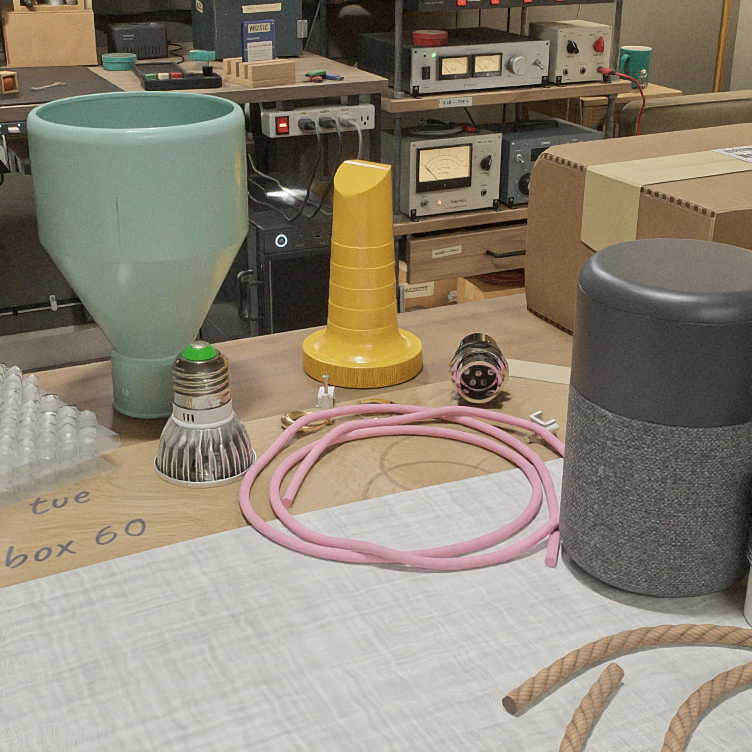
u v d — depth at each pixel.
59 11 2.367
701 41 3.419
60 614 0.453
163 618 0.451
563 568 0.485
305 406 0.632
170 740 0.389
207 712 0.402
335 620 0.451
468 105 2.507
